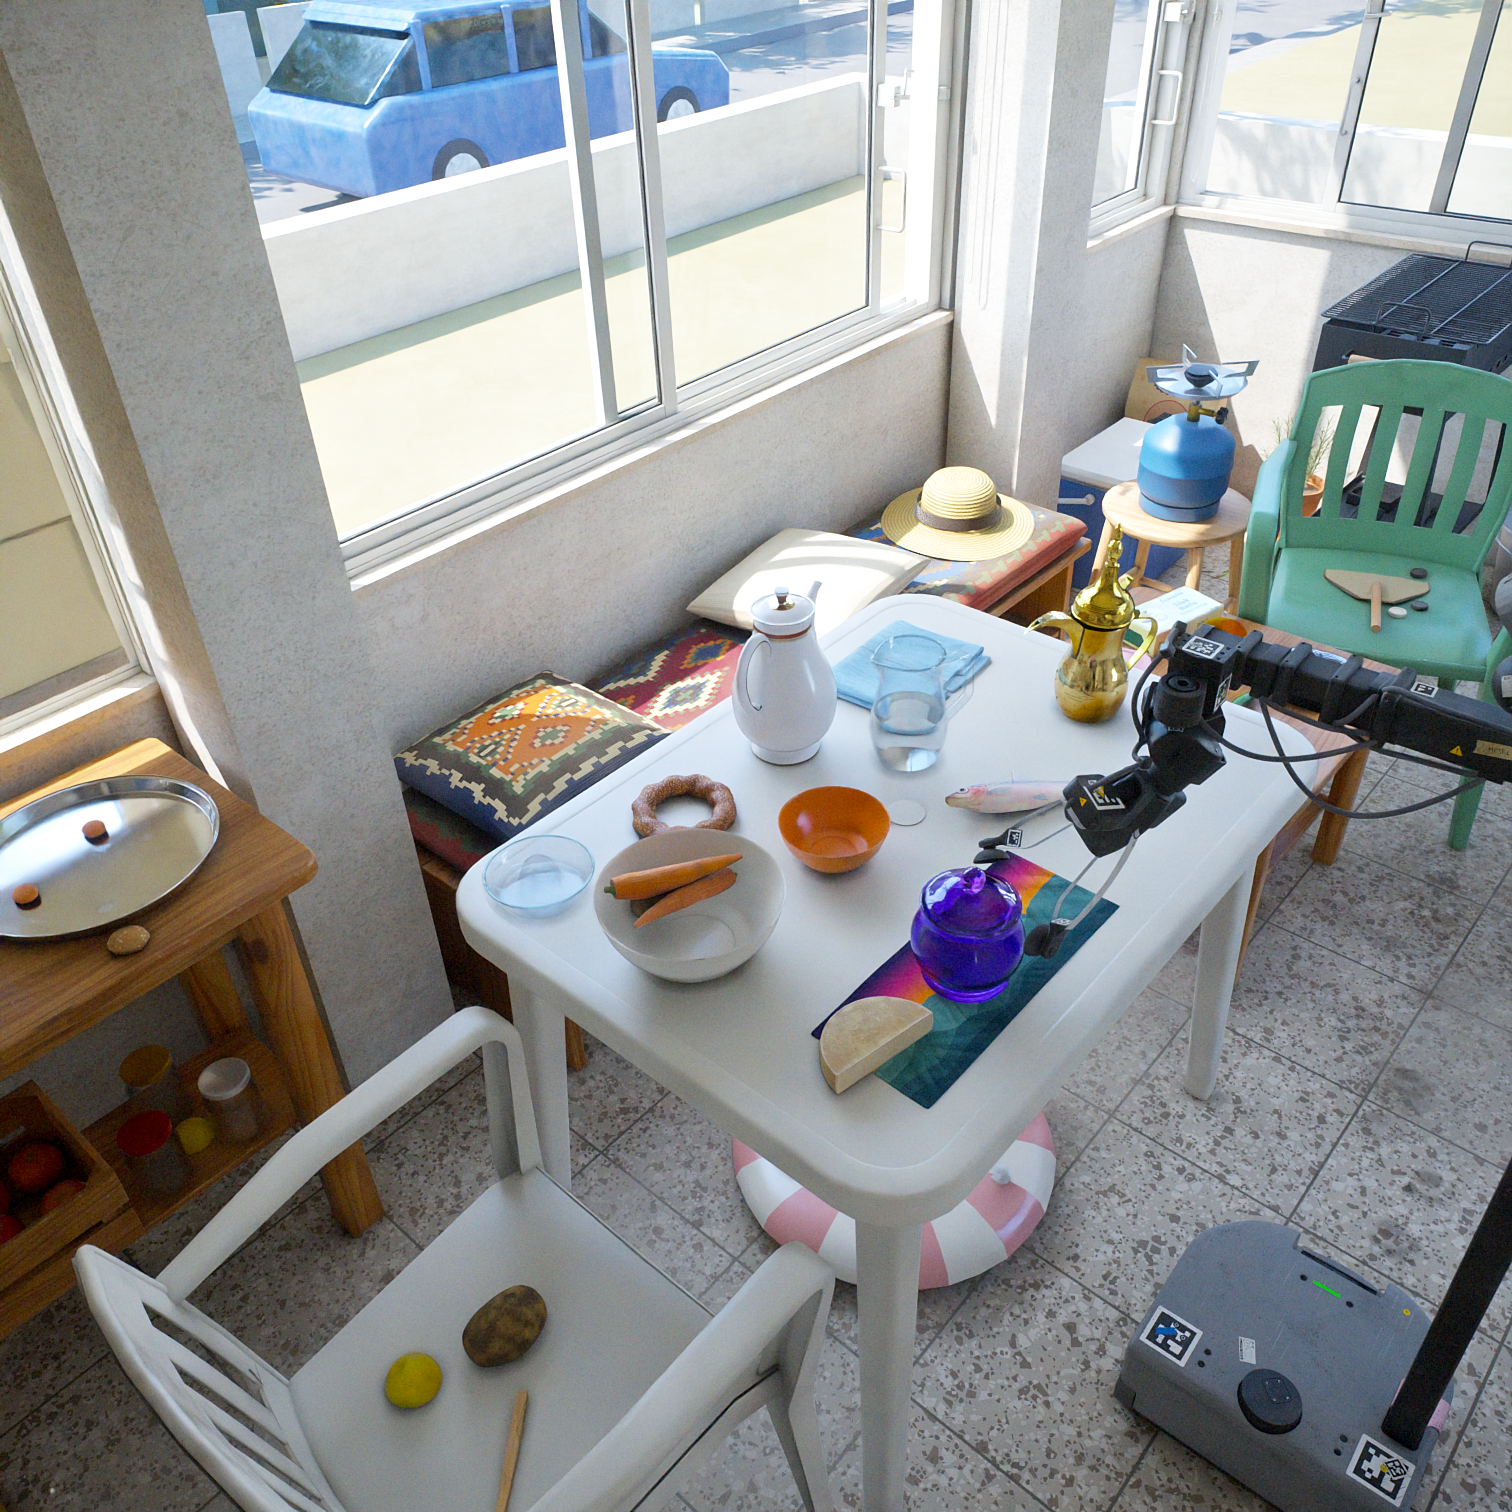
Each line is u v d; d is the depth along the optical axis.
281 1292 1.985
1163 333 3.922
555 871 1.645
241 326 1.576
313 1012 1.806
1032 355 3.016
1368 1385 1.651
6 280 1.504
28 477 1.634
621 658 2.662
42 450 1.634
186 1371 1.189
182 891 1.610
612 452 2.462
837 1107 1.335
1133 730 1.841
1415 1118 2.161
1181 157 3.666
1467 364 2.772
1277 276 3.629
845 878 1.614
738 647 2.600
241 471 1.645
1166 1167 2.101
